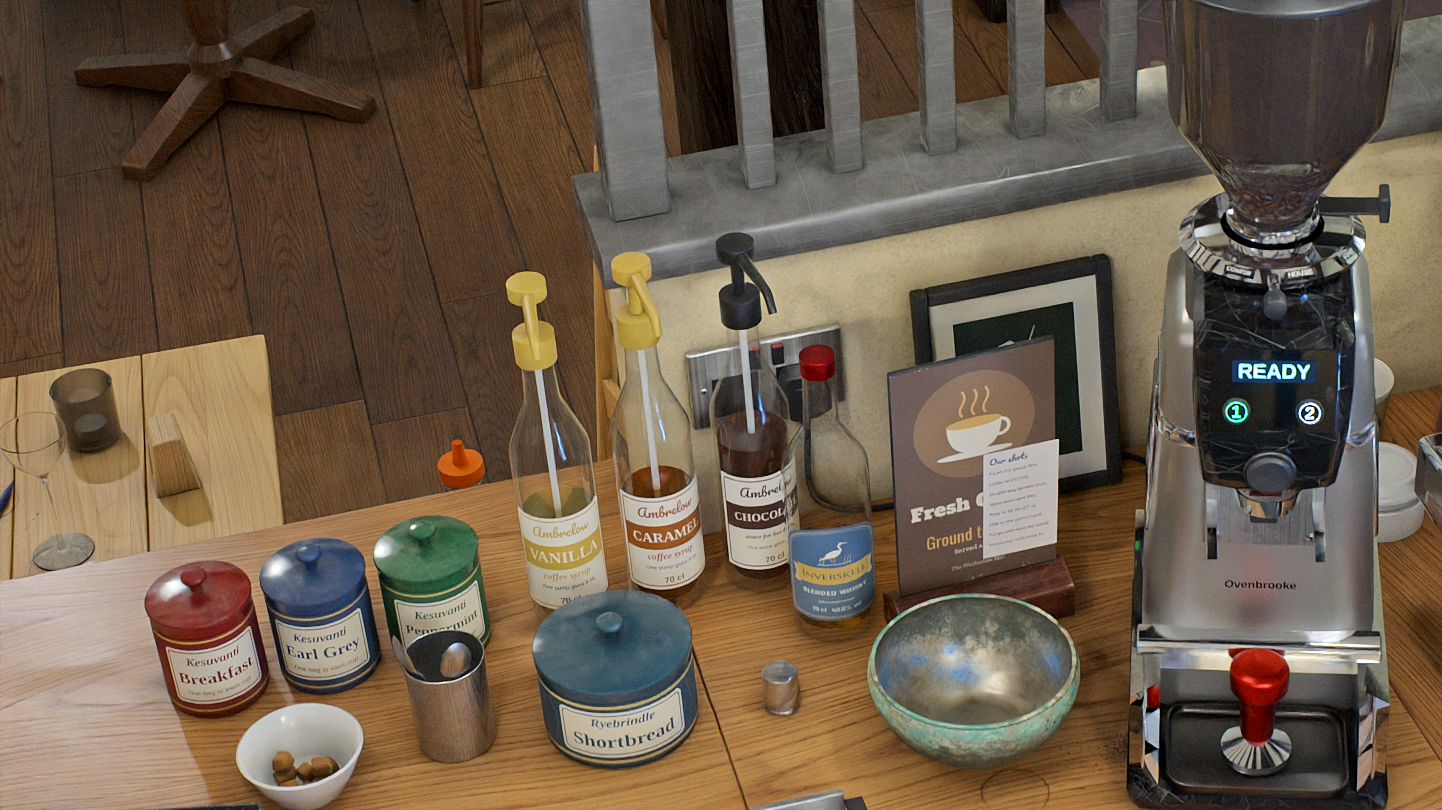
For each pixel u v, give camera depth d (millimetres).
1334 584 2261
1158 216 2556
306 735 2419
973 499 2432
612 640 2383
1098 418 2627
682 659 2362
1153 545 2289
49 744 2478
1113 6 2475
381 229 5093
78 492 3233
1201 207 2187
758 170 2490
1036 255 2551
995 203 2491
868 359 2575
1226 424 2085
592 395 4602
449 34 5702
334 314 4871
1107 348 2588
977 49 5462
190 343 4834
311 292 4936
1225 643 2296
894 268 2524
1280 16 1948
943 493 2419
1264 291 2116
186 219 5181
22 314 4957
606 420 3498
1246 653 2256
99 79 5626
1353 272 2206
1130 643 2467
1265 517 2141
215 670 2454
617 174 2445
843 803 2225
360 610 2472
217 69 5464
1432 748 2330
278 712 2411
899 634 2404
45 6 5966
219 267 5032
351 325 4837
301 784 2397
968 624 2425
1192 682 2342
